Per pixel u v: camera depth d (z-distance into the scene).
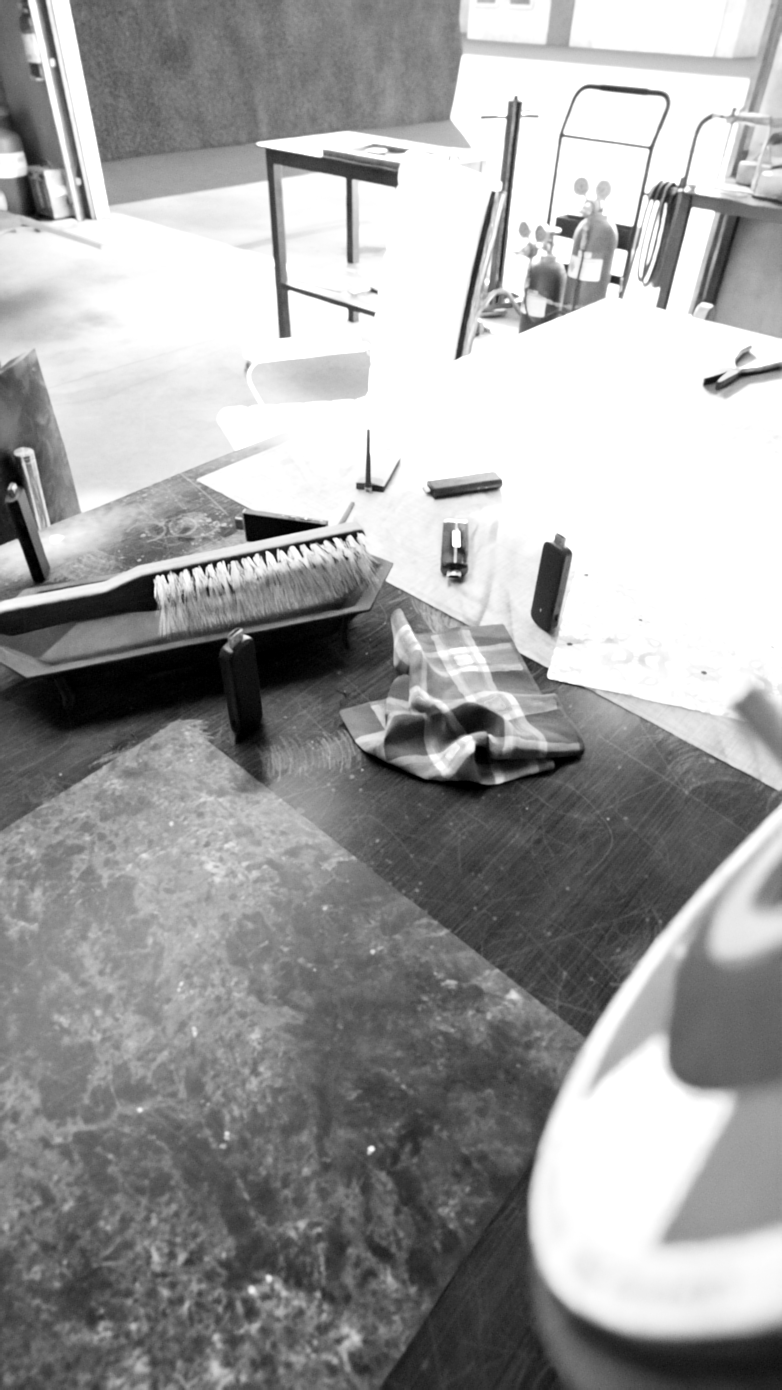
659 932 0.496
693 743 0.620
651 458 0.999
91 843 0.532
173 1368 0.333
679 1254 0.059
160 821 0.548
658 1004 0.109
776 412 1.124
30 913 0.492
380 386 2.200
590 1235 0.073
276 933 0.486
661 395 1.160
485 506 0.895
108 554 0.801
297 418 2.122
